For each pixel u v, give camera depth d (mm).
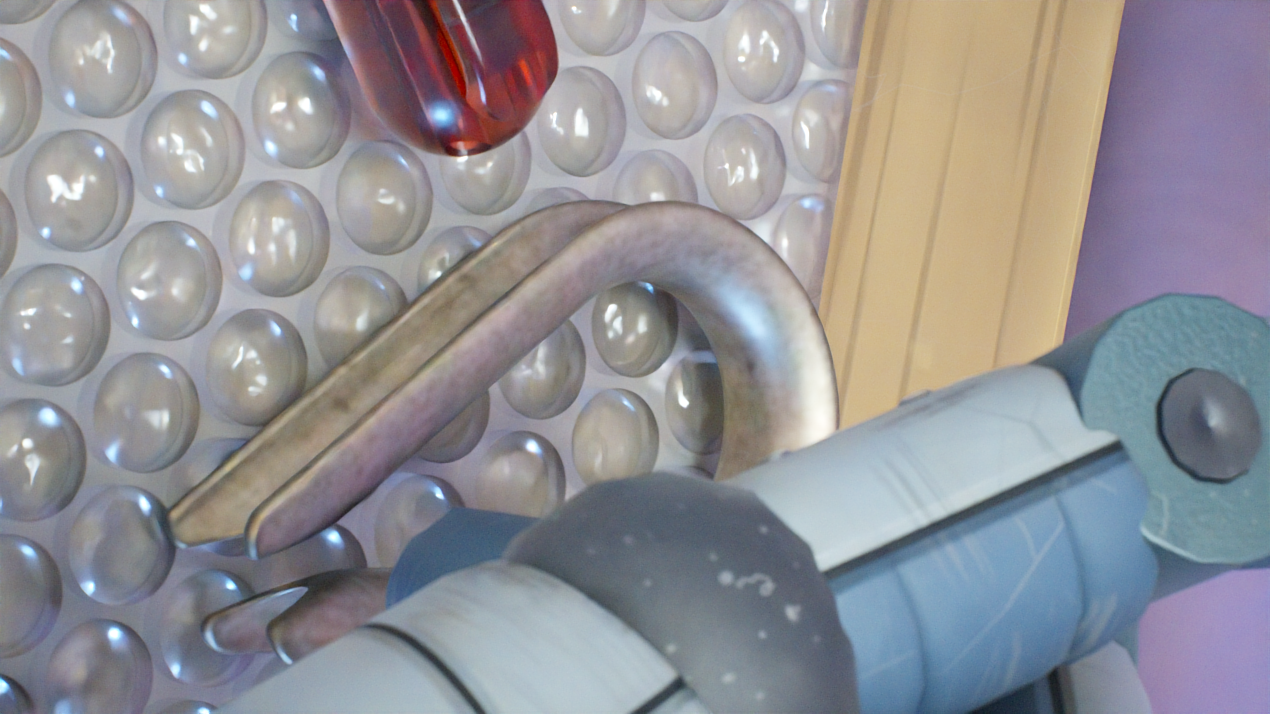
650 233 294
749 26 320
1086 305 363
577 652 189
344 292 295
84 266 280
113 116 281
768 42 321
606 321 311
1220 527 210
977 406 209
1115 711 218
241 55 288
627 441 313
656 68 314
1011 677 208
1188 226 355
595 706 187
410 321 293
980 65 337
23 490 277
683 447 317
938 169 334
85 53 279
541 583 193
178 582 286
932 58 333
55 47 278
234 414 289
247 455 284
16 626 277
